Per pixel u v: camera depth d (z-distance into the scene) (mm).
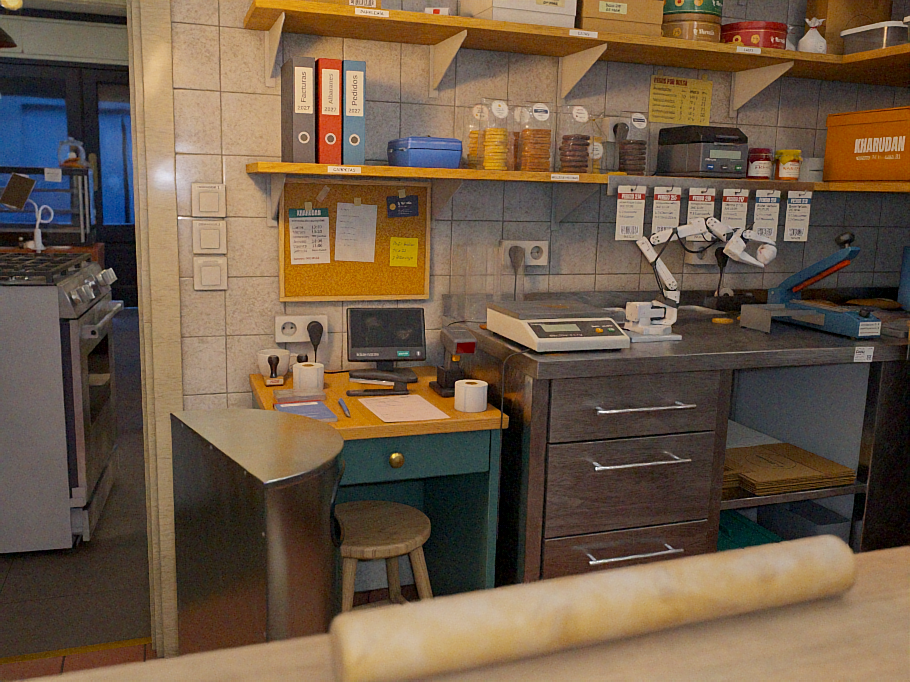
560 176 2025
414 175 1905
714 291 2542
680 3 2120
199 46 1958
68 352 2669
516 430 1840
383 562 2351
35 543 2740
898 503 2162
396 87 2128
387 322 2099
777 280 2636
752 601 666
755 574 669
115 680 571
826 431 2246
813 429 2291
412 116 2157
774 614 687
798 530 2180
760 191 2205
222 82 1989
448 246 2251
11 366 2625
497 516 1823
